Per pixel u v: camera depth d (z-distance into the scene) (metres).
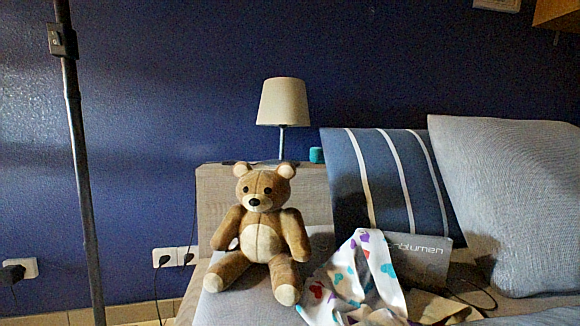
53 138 0.562
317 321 0.259
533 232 0.311
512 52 0.768
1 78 0.522
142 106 0.587
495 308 0.289
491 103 0.788
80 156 0.419
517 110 0.814
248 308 0.282
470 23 0.720
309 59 0.645
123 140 0.592
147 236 0.647
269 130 0.659
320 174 0.553
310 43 0.638
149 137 0.602
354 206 0.427
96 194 0.602
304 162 0.650
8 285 0.556
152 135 0.603
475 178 0.364
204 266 0.505
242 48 0.607
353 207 0.427
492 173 0.352
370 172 0.440
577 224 0.305
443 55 0.722
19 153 0.554
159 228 0.649
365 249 0.305
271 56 0.625
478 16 0.721
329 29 0.641
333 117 0.689
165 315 0.689
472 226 0.360
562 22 0.730
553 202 0.318
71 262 0.620
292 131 0.673
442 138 0.414
